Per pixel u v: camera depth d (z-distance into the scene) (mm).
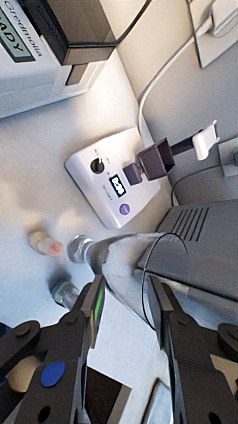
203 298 169
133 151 223
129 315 273
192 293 180
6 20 108
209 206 312
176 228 307
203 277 190
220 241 223
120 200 208
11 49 109
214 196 379
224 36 205
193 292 180
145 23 246
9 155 155
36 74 126
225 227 241
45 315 172
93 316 67
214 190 369
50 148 186
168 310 65
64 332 53
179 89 277
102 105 253
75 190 208
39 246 138
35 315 165
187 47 222
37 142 176
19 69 114
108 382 361
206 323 195
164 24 235
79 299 79
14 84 120
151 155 182
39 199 174
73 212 204
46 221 178
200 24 210
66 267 193
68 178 201
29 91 138
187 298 182
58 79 151
